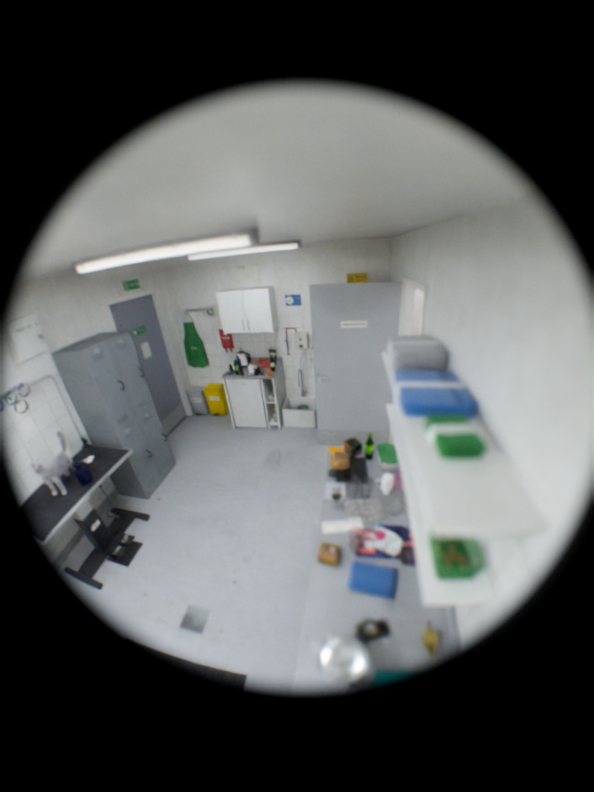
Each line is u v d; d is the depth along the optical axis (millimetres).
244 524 2593
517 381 739
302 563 2203
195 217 815
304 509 2715
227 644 1647
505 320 799
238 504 2821
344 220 1252
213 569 2181
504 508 621
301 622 1780
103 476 2084
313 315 2851
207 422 4330
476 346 1017
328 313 2811
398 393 1153
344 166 445
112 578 2064
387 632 1018
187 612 1849
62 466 1918
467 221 1029
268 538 2441
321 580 1263
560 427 550
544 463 601
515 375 750
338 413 3342
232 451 3629
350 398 3215
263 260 3492
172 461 3369
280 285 3606
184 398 4412
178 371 4201
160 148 284
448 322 1329
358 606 1136
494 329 872
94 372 2243
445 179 523
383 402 3154
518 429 728
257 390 3733
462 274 1127
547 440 596
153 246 1384
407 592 1168
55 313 2224
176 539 2455
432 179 529
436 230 1447
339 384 3159
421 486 721
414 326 7573
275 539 2428
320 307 2799
